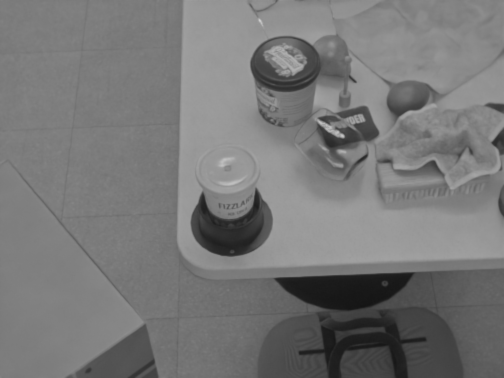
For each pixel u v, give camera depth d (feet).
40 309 4.205
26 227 4.490
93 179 7.947
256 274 4.522
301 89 4.785
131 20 9.181
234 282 7.276
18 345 4.095
